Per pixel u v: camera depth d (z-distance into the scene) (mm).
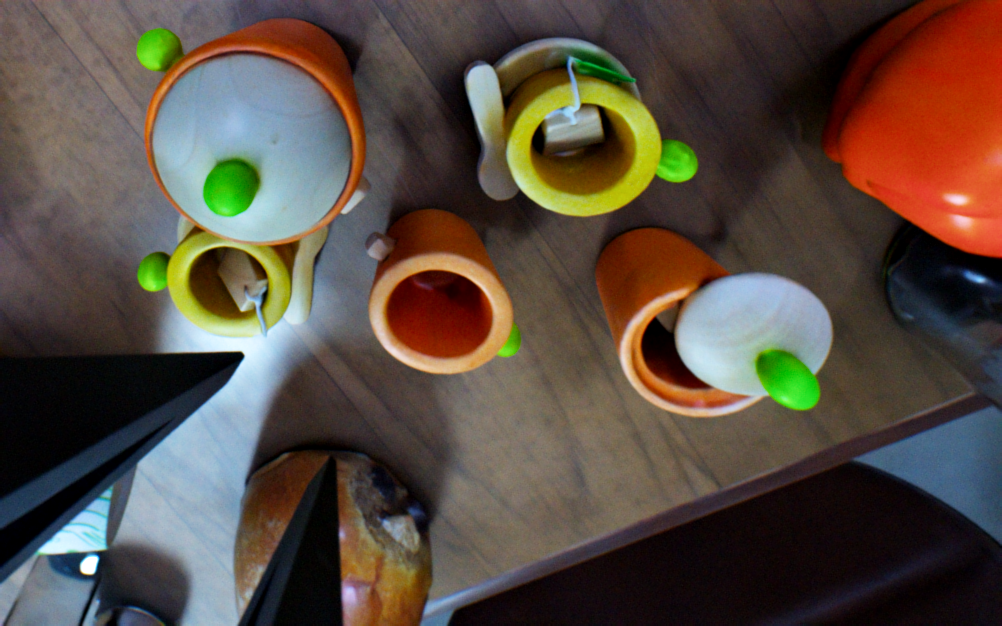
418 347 212
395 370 259
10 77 249
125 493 267
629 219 231
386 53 228
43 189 260
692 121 220
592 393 250
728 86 216
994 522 1066
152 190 253
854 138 174
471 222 239
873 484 366
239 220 156
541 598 433
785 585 366
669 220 229
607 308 213
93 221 260
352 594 227
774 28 209
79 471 80
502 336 203
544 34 219
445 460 267
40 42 244
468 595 282
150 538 298
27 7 241
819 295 229
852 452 242
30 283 272
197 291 223
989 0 166
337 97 161
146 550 300
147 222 257
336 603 80
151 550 300
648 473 256
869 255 223
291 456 265
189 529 294
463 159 234
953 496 1064
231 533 291
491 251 241
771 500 399
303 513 97
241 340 265
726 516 410
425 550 246
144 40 174
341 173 163
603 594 417
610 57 206
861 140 172
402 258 203
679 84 217
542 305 244
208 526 292
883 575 340
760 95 215
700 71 216
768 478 249
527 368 251
